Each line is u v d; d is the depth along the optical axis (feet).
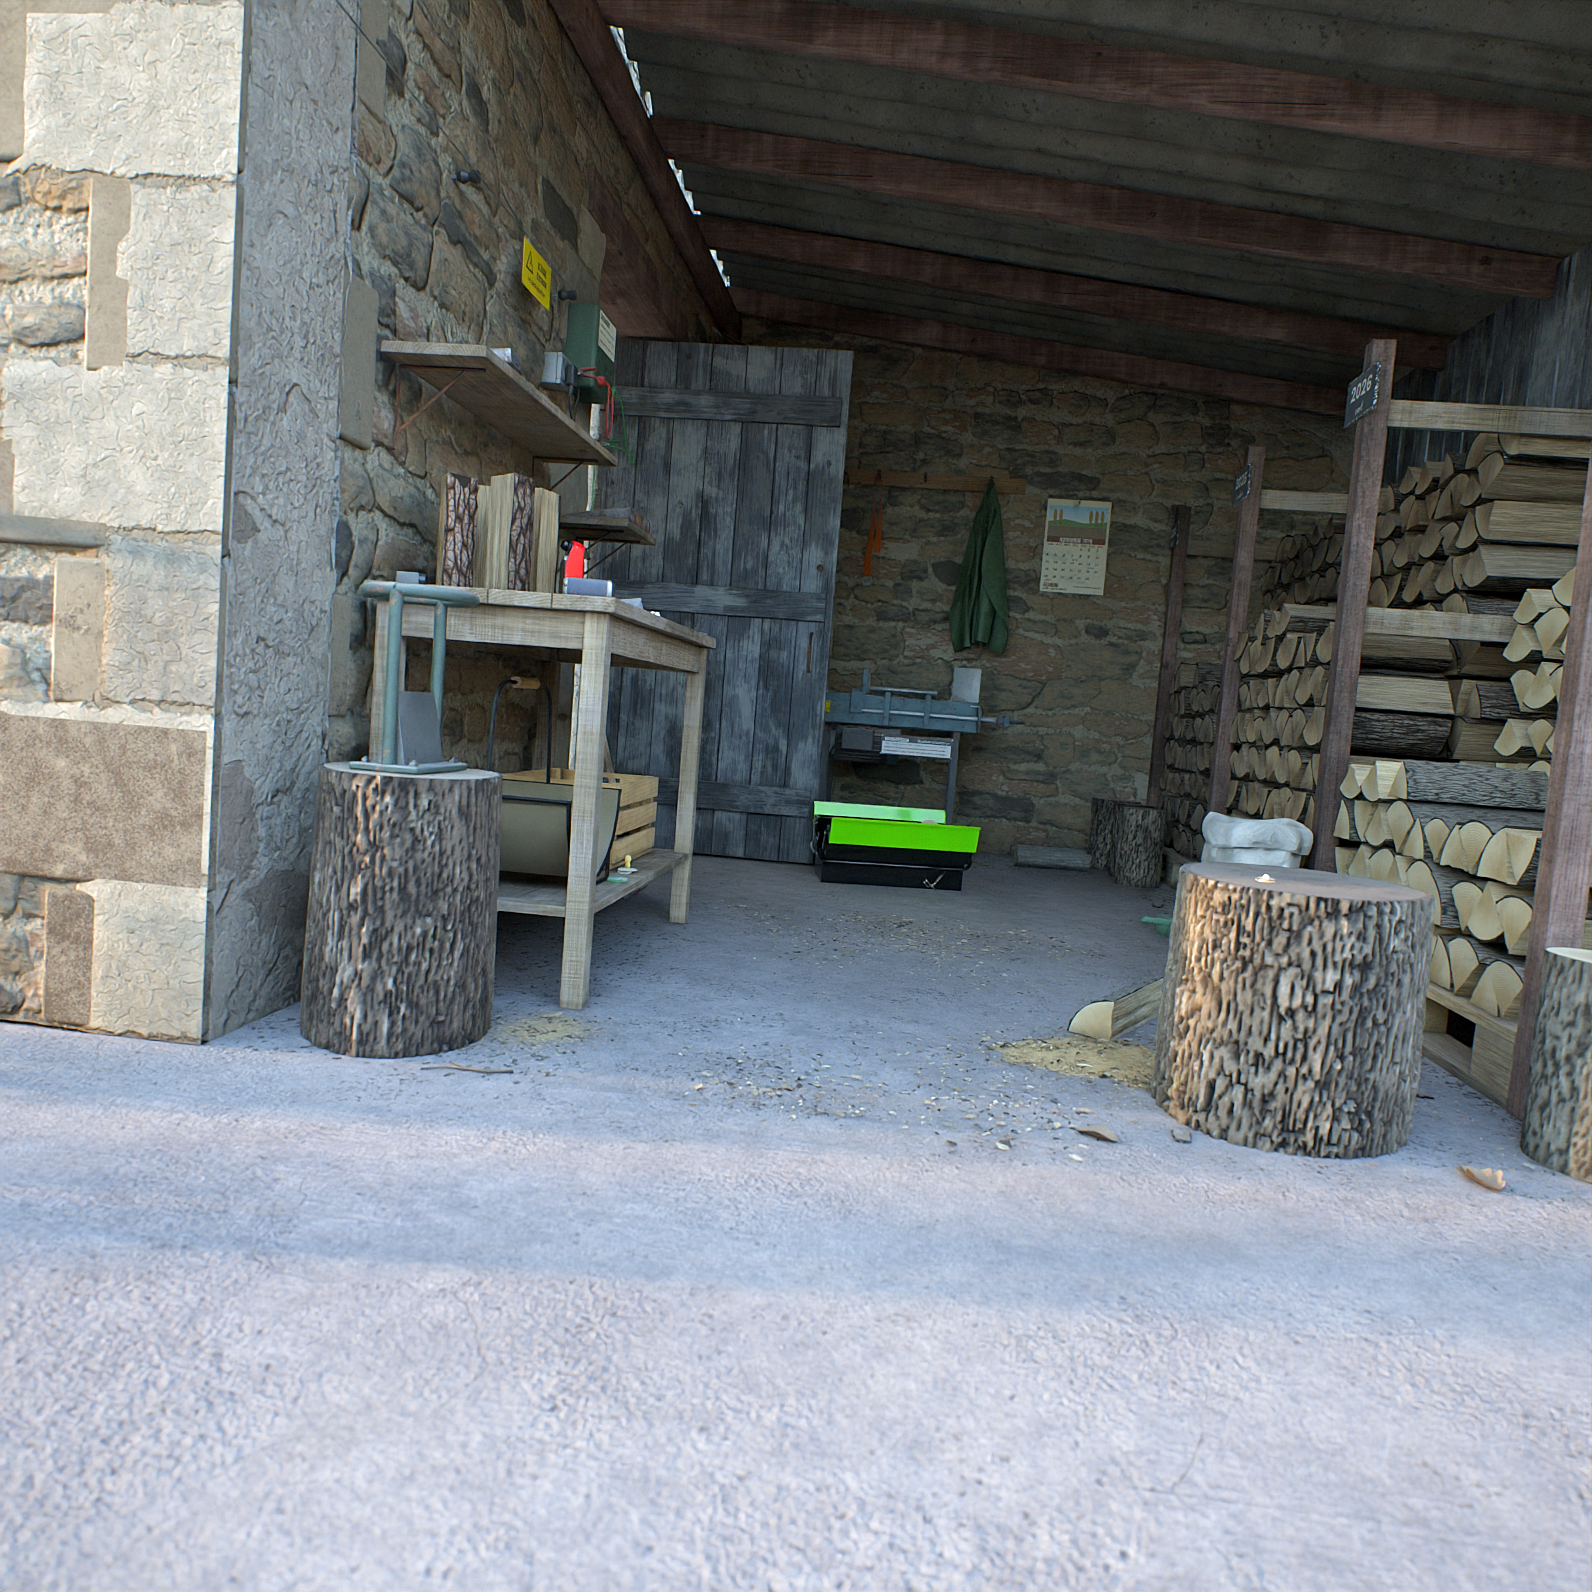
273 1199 4.393
